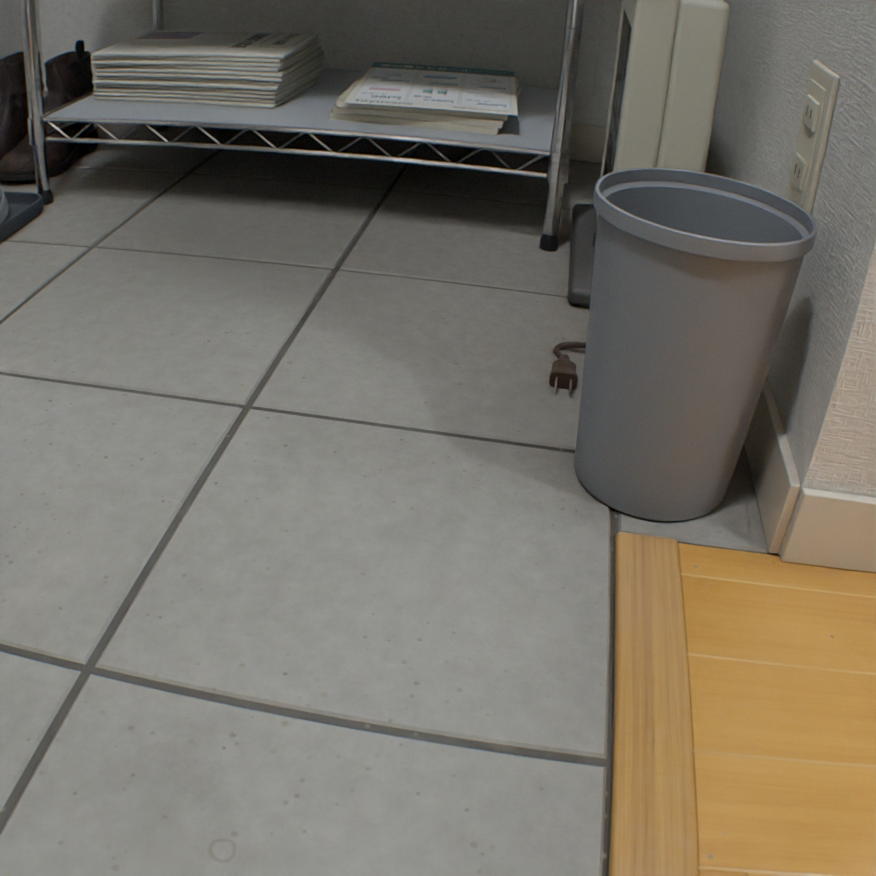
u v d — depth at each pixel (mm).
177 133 1475
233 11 1402
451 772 458
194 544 600
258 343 843
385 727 483
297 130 1059
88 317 875
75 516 615
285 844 415
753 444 708
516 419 754
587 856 416
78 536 598
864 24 524
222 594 561
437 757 466
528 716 492
